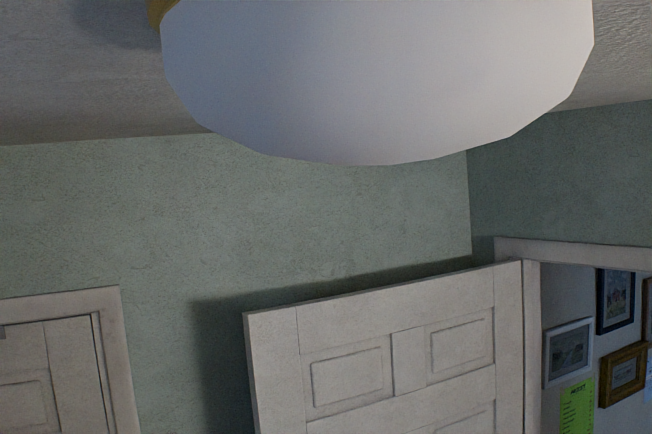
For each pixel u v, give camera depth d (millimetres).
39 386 1308
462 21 262
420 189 1801
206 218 1499
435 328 1558
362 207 1708
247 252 1550
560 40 291
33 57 482
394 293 1477
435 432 1562
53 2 345
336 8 259
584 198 1484
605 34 561
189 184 1477
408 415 1507
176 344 1464
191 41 304
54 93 675
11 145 1268
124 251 1403
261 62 284
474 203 1870
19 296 1284
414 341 1511
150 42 487
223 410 1522
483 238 1846
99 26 417
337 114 299
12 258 1279
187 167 1474
